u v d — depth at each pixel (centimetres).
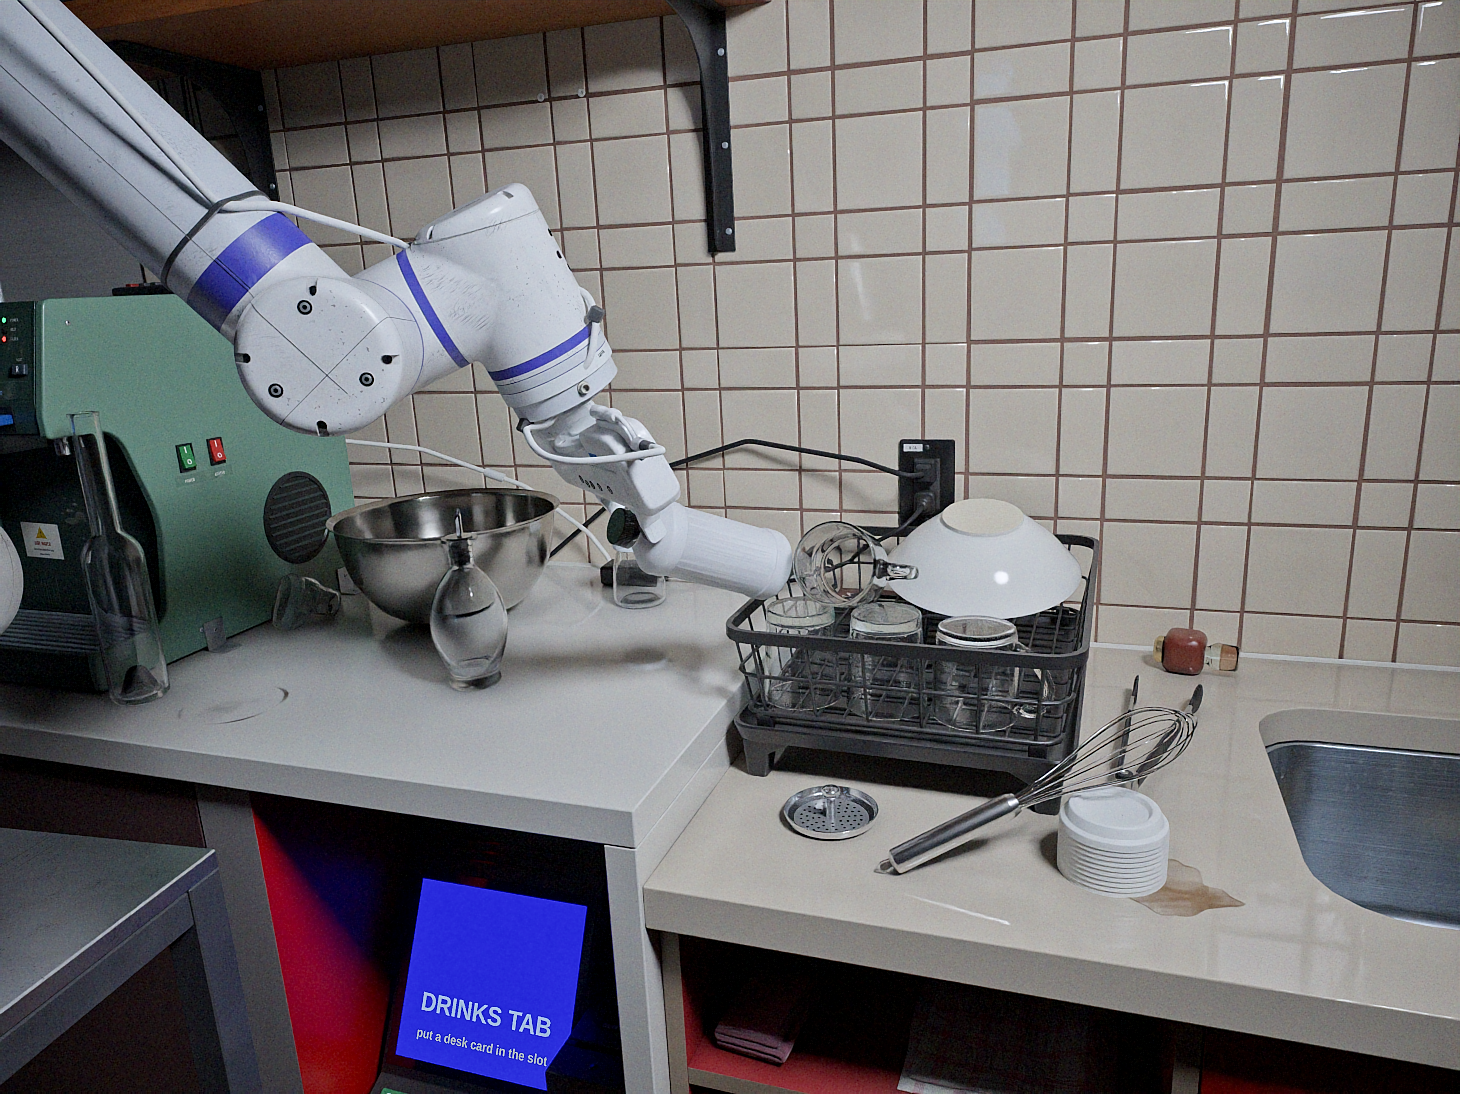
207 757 96.4
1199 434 122.1
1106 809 82.9
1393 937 73.9
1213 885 80.9
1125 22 113.8
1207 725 108.6
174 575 118.8
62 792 106.5
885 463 135.4
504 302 78.5
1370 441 116.5
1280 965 71.5
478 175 143.5
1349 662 123.0
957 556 107.7
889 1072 89.3
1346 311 114.0
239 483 127.4
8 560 87.8
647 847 85.1
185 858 79.4
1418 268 110.8
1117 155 117.4
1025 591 105.6
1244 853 85.1
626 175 136.6
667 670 111.3
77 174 61.2
